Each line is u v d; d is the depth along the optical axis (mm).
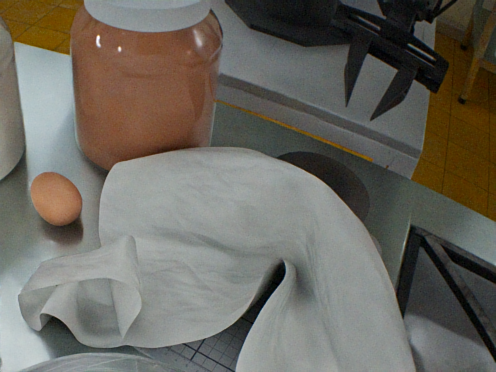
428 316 578
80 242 573
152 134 566
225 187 496
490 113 2161
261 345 476
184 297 528
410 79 576
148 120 552
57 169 632
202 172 509
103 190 557
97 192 611
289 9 779
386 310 421
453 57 2421
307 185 459
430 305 586
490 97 2237
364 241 436
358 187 602
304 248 497
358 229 439
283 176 467
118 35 502
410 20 574
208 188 504
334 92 710
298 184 463
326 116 694
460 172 1925
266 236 502
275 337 489
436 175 1911
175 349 501
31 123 679
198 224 516
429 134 2048
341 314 445
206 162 512
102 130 580
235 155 502
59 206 554
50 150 650
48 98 706
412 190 610
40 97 708
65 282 479
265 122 674
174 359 495
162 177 527
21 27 2478
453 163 1953
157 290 532
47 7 2583
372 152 695
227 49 764
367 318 426
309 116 710
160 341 501
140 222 549
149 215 539
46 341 511
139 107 540
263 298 528
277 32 780
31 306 523
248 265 545
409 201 600
